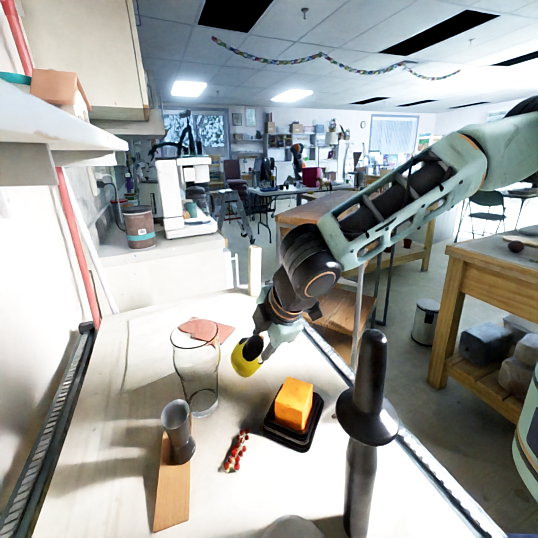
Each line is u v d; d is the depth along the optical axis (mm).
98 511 396
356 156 9154
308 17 2642
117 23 987
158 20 2670
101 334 775
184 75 4508
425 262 3315
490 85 6144
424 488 410
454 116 10051
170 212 1331
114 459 459
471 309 2556
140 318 841
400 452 456
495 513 1164
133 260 1211
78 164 625
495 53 4022
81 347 763
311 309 499
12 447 527
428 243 3244
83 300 1027
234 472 433
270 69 4278
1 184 227
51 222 839
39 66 936
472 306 2603
